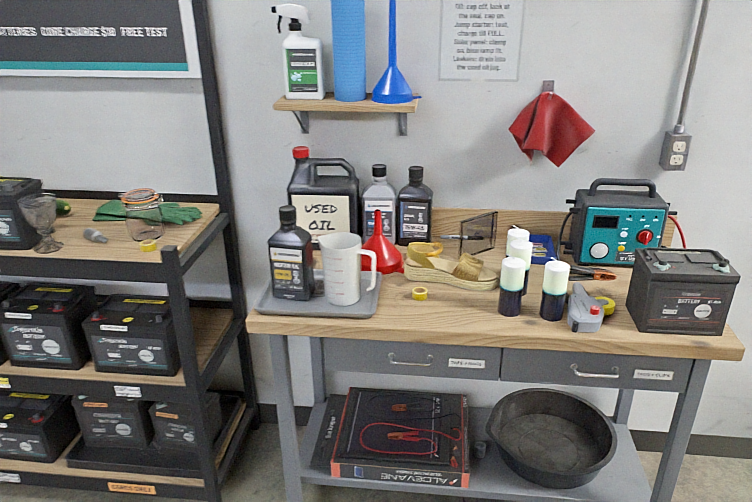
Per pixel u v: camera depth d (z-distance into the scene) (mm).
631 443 2030
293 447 1768
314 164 1796
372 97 1697
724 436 2195
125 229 1814
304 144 1886
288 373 1666
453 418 2060
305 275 1559
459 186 1890
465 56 1714
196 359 1754
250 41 1765
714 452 2232
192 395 1781
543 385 2190
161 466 2044
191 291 2182
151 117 1904
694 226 1861
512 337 1455
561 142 1766
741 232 1852
